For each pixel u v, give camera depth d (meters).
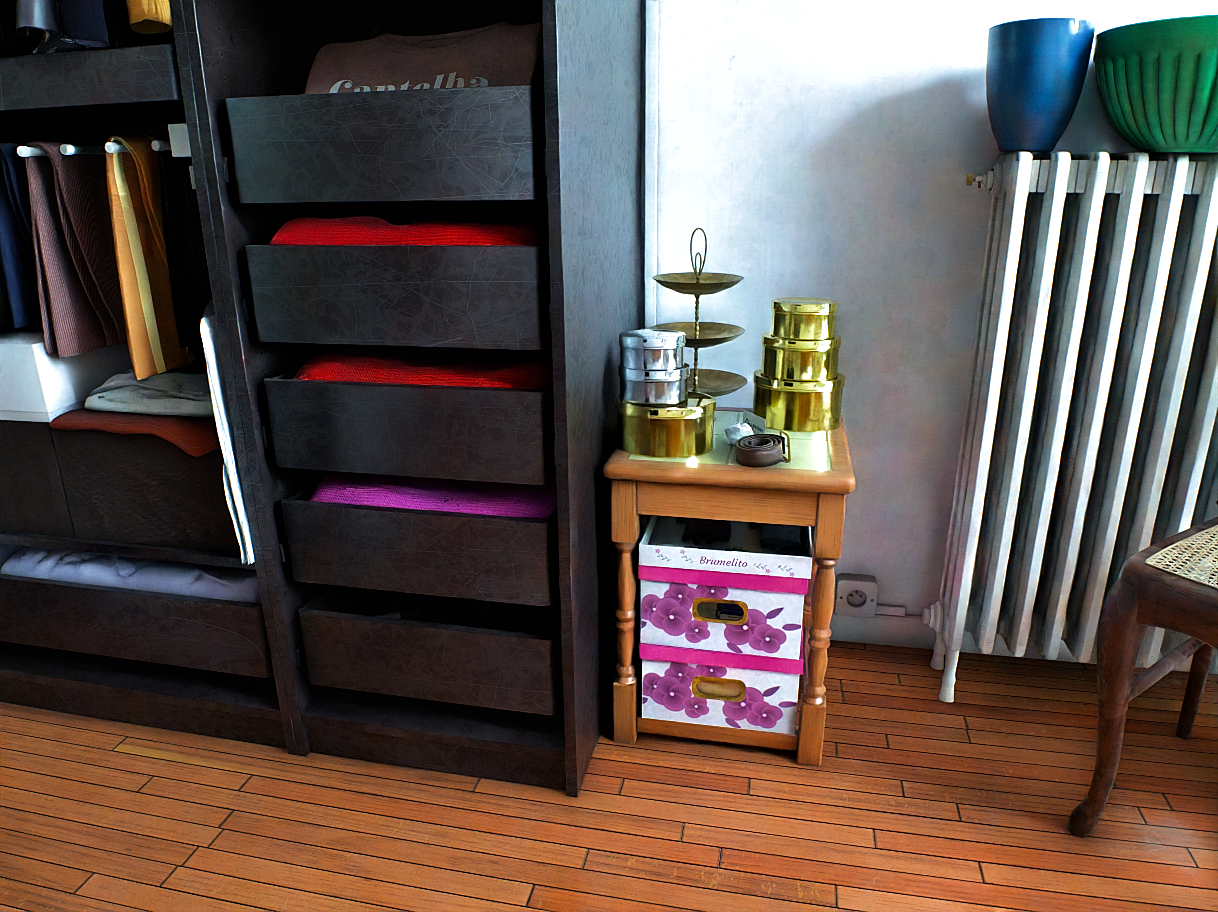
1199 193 1.211
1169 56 1.092
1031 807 1.279
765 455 1.239
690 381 1.540
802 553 1.354
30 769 1.376
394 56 1.149
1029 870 1.161
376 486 1.281
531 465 1.156
